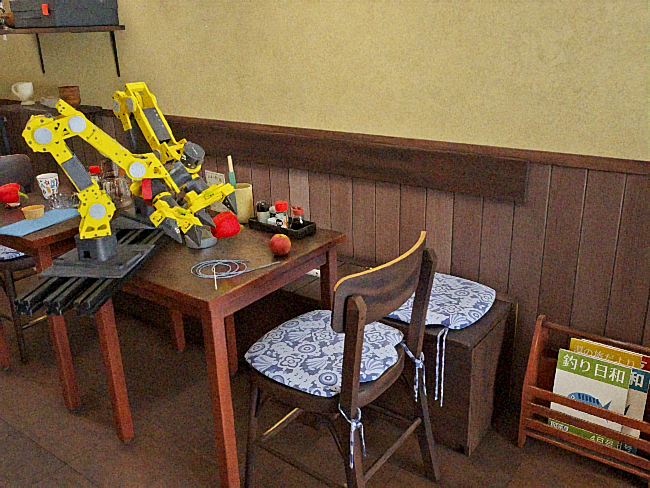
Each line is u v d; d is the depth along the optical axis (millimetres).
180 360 2583
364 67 2184
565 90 1797
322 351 1674
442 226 2185
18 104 3415
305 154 2441
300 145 2442
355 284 1374
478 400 1938
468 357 1828
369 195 2337
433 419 1981
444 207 2157
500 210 2033
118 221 1982
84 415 2238
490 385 2010
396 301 1504
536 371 1970
